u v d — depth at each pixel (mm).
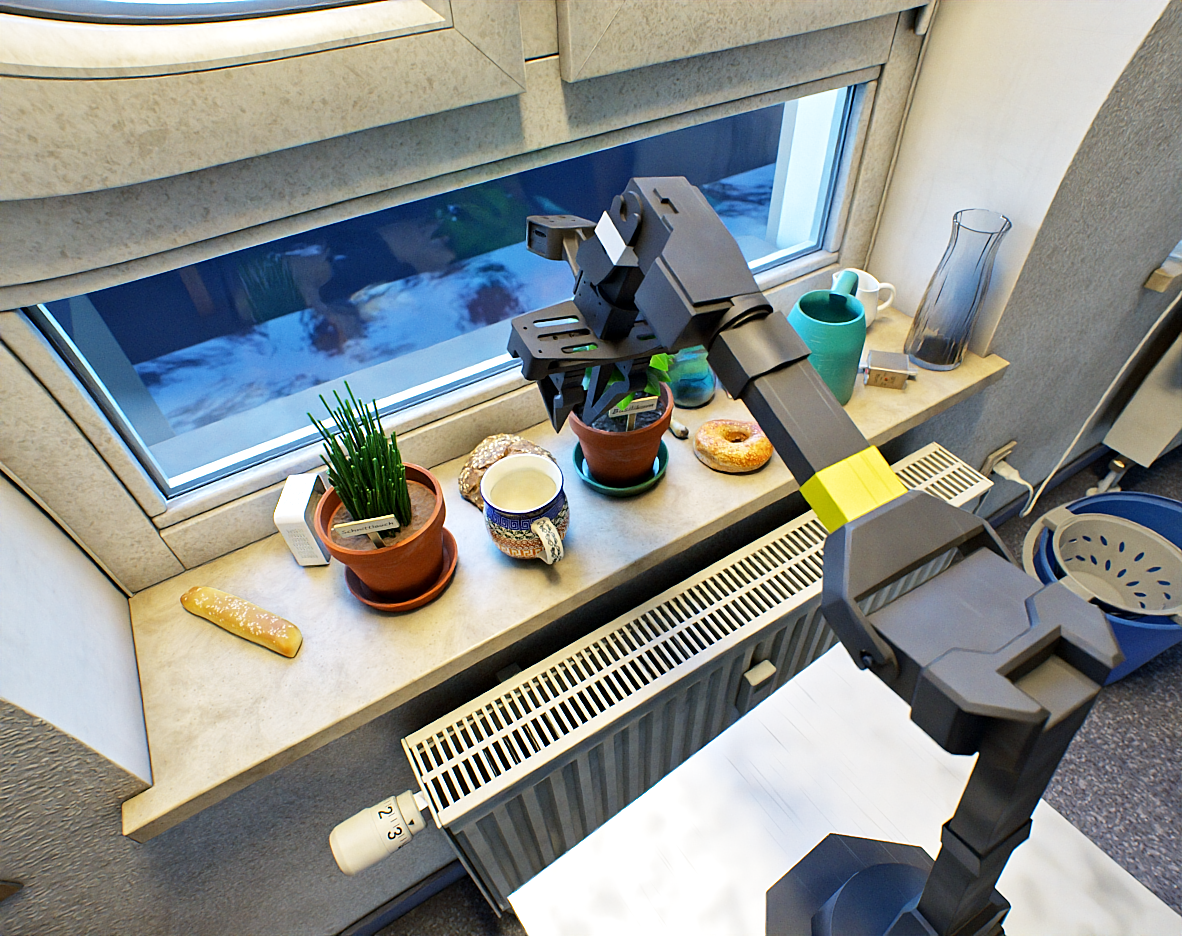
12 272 501
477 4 534
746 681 826
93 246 514
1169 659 1305
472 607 693
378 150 582
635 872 636
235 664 656
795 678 768
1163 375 1353
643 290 407
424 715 743
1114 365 1321
